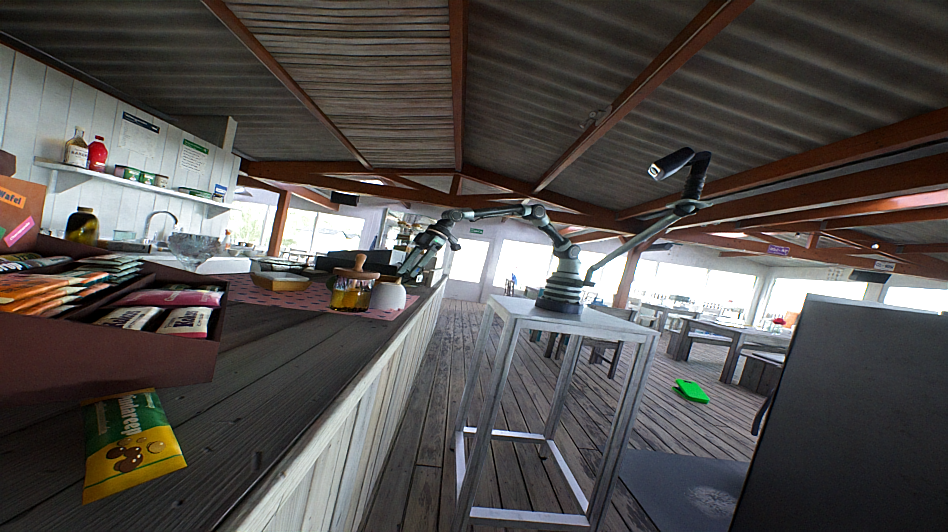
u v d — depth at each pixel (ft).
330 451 1.043
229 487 0.487
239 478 0.507
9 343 0.583
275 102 7.605
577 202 12.168
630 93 5.130
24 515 0.399
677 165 1.896
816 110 4.722
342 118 7.709
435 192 12.063
